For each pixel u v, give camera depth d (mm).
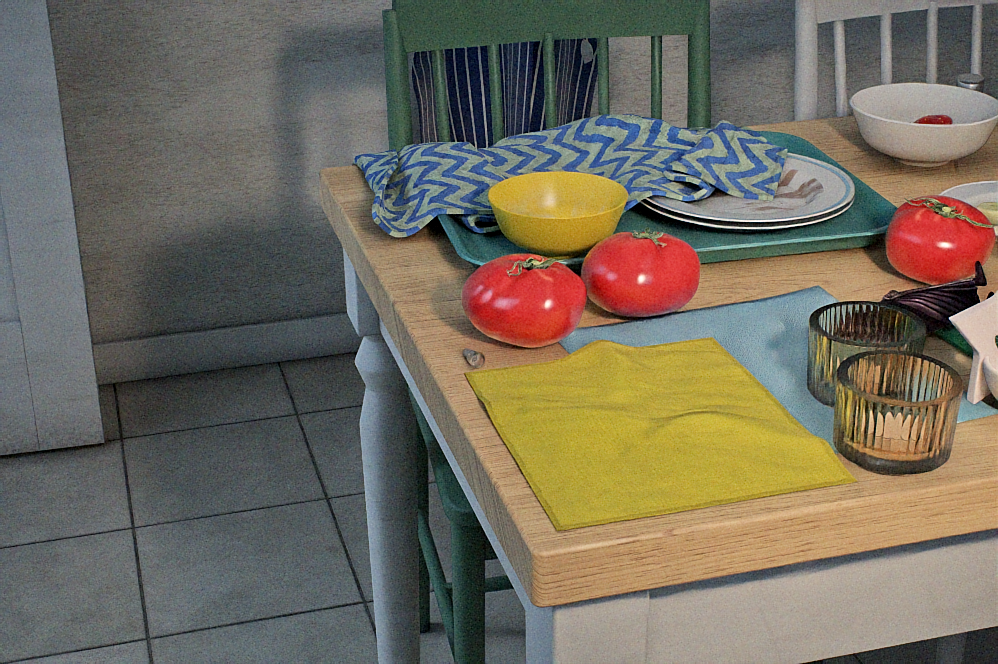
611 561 951
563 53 2825
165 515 2449
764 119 3038
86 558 2340
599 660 1002
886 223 1394
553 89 1897
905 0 1991
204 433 2693
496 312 1163
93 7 2612
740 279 1314
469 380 1144
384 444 1649
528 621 1042
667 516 971
